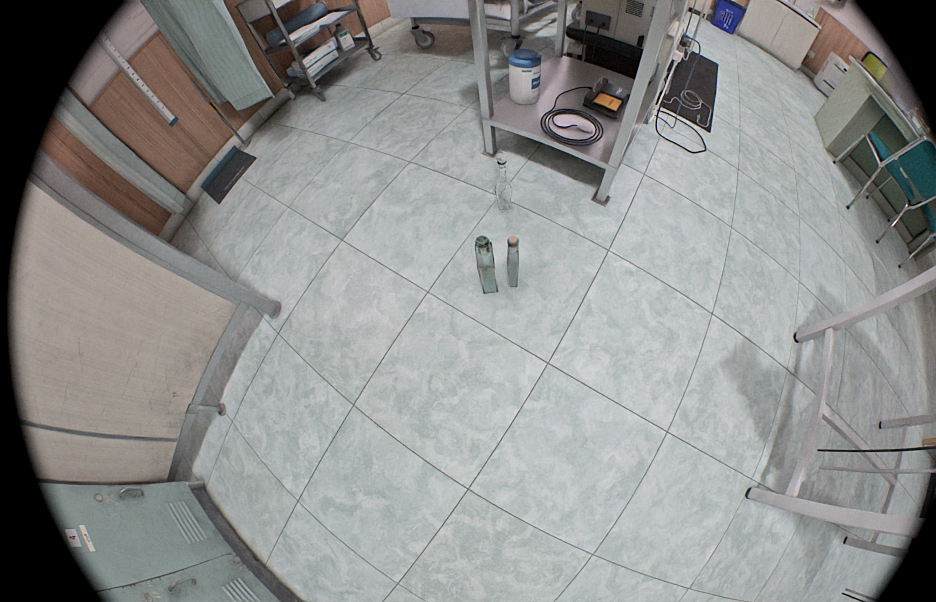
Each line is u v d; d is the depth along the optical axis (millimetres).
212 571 410
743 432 664
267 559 633
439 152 1042
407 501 699
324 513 692
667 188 927
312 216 1007
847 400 609
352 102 1239
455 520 677
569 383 764
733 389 708
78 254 203
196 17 323
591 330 801
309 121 1237
